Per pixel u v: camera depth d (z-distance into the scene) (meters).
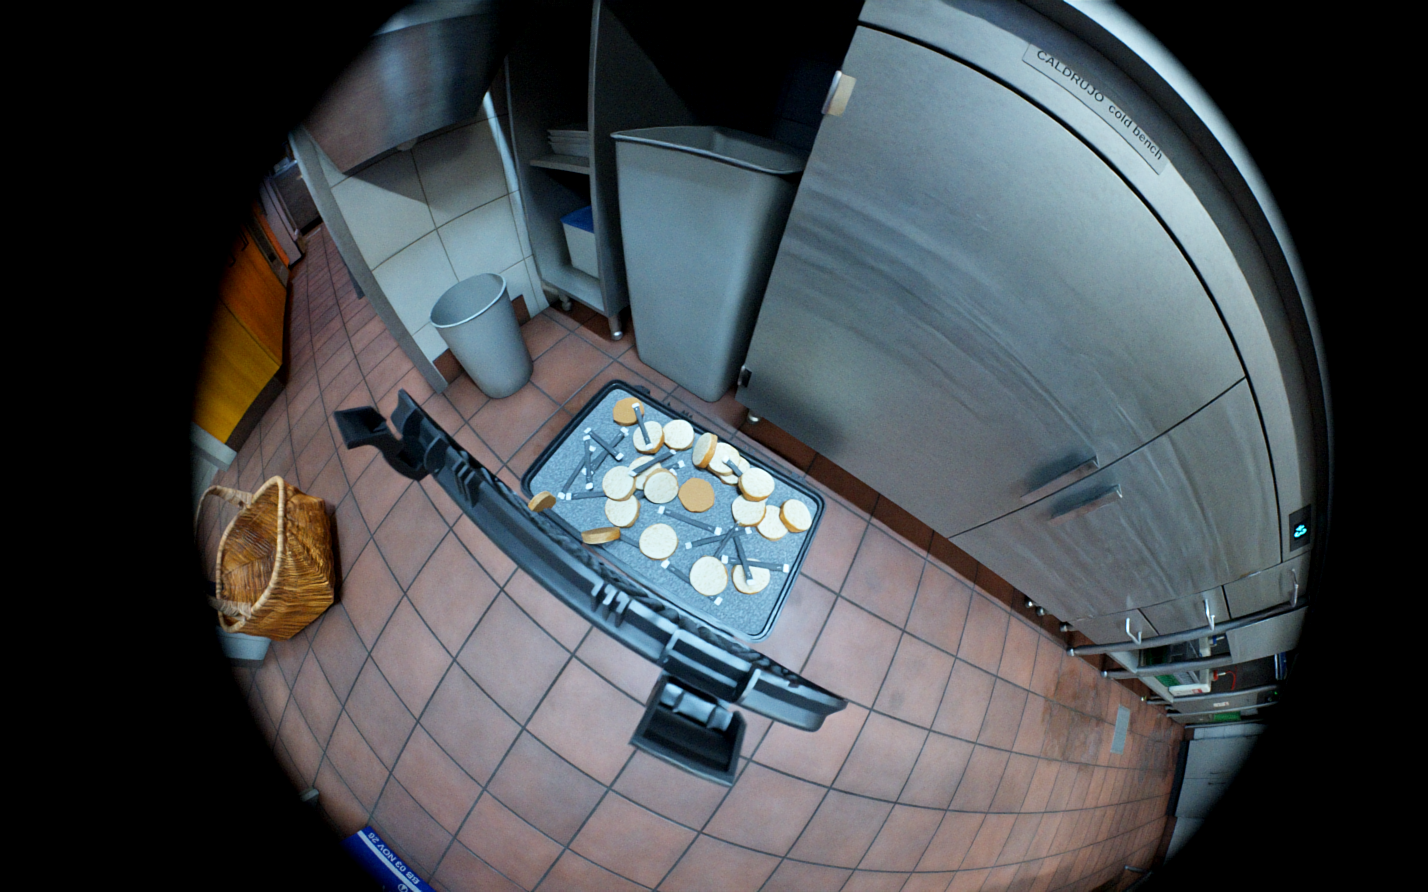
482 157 0.330
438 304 0.425
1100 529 0.356
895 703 0.541
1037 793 0.419
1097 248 0.156
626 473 0.479
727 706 0.145
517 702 0.376
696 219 0.390
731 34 0.288
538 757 0.335
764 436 0.778
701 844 0.320
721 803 0.378
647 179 0.358
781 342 0.477
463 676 0.358
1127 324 0.178
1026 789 0.430
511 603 0.461
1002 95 0.111
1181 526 0.231
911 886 0.279
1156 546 0.285
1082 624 0.548
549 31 0.181
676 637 0.152
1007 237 0.210
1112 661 0.703
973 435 0.408
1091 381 0.245
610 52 0.201
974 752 0.494
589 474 0.484
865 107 0.180
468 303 0.507
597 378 0.738
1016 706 0.569
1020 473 0.400
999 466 0.416
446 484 0.167
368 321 0.593
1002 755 0.491
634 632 0.166
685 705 0.121
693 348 0.641
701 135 0.448
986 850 0.325
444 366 0.568
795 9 0.198
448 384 0.609
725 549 0.503
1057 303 0.221
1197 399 0.148
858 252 0.312
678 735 0.095
